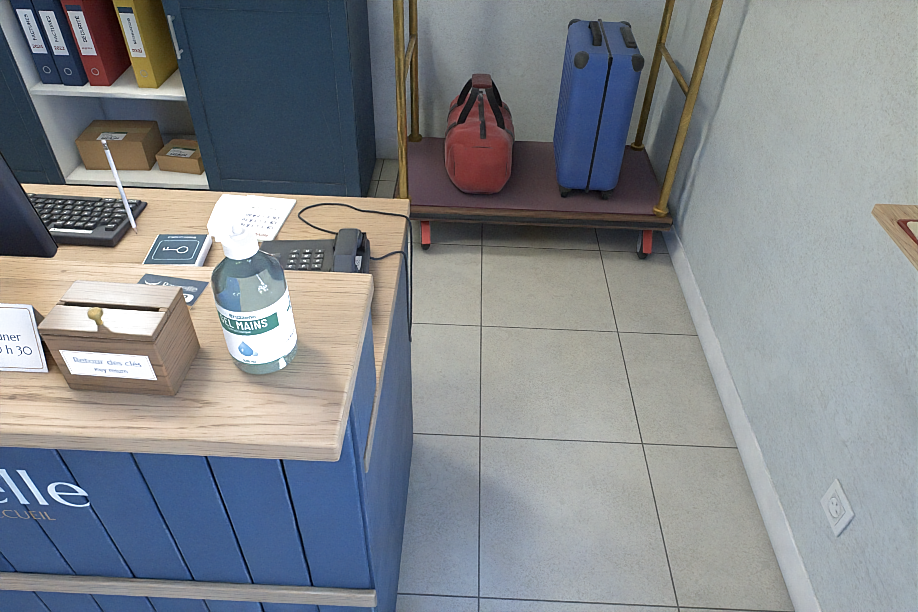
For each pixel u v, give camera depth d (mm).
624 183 2491
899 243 934
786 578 1515
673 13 2539
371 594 1016
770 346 1659
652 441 1821
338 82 2293
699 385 1984
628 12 2543
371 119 2780
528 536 1595
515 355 2060
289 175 2552
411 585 1496
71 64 2356
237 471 828
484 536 1592
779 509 1562
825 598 1369
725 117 2015
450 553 1557
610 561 1552
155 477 844
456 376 1987
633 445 1809
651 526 1624
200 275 822
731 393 1865
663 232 2570
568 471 1739
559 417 1877
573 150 2244
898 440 1163
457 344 2091
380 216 1272
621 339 2127
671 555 1567
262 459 810
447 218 2339
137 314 637
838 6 1415
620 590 1500
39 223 930
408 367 1526
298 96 2339
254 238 621
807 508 1453
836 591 1331
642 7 2529
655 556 1564
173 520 912
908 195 1165
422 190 2416
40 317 683
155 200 1295
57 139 2553
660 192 2460
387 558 1220
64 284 802
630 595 1491
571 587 1502
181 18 2169
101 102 2842
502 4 2540
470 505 1655
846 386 1326
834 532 1334
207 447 642
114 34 2440
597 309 2236
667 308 2249
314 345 734
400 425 1377
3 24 2233
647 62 2667
